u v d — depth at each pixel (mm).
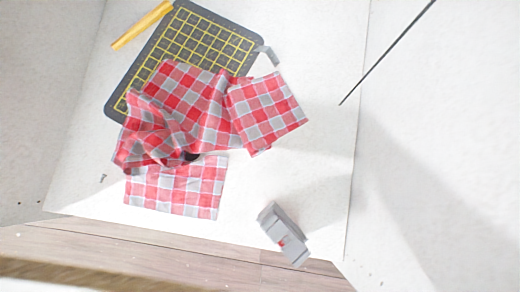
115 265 909
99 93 486
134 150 451
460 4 237
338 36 501
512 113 167
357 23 506
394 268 272
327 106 476
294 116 471
